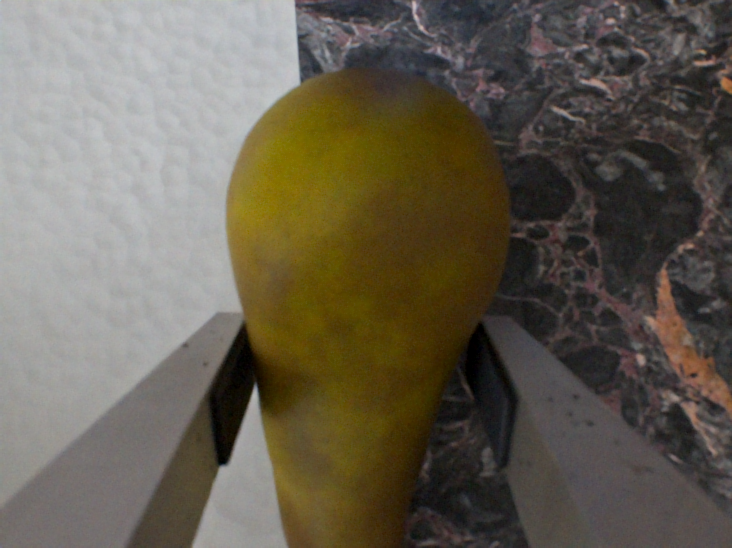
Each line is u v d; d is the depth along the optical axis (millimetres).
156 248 146
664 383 135
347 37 150
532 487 80
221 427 89
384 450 95
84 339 143
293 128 86
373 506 98
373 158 80
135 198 148
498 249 92
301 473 97
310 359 89
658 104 144
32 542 56
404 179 80
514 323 113
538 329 138
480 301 93
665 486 67
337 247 81
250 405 139
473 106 146
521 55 147
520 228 141
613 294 138
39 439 140
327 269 82
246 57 152
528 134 145
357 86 88
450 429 135
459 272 86
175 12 154
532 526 80
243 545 135
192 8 154
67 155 150
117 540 57
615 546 58
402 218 80
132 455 70
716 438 132
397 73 95
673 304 137
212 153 148
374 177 80
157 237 146
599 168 142
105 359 142
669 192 141
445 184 83
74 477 66
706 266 138
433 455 135
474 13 150
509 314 139
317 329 86
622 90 145
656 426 133
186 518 76
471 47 148
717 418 133
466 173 85
